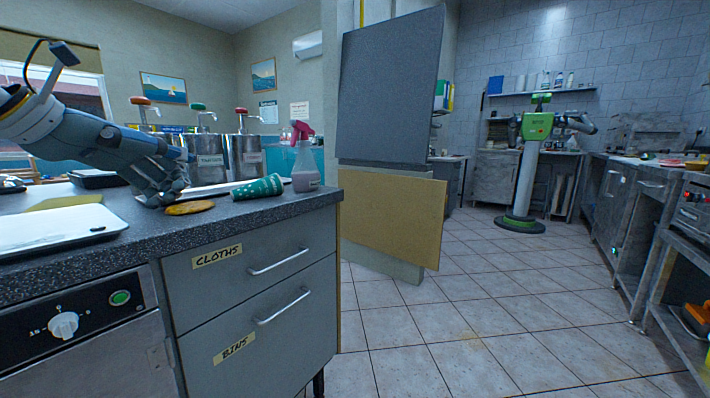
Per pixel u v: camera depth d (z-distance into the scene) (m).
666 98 2.783
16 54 3.122
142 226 0.451
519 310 1.535
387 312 1.504
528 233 2.786
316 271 0.775
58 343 0.336
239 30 4.961
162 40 4.270
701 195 1.060
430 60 1.448
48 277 0.322
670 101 2.771
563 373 1.124
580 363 1.175
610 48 2.958
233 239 0.534
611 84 3.010
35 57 3.240
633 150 2.339
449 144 4.257
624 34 2.873
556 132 3.352
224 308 0.542
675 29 2.658
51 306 0.325
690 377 1.111
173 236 0.431
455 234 2.746
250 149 0.890
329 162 2.040
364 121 1.746
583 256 2.260
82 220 0.426
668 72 2.740
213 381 0.547
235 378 0.592
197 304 0.493
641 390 1.051
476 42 3.742
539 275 1.934
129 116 4.077
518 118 2.829
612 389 1.054
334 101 1.890
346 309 1.526
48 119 0.362
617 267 1.733
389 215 1.719
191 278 0.477
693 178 1.103
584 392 1.040
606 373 1.126
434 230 1.520
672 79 2.733
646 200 1.620
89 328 0.358
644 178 1.529
